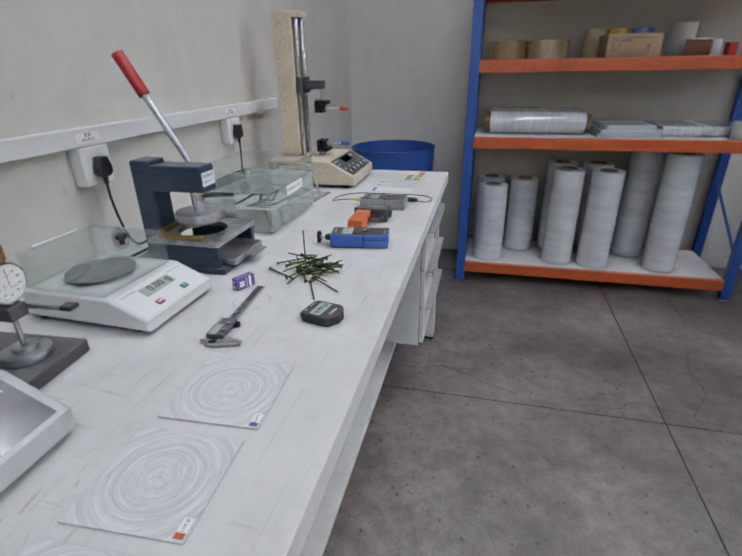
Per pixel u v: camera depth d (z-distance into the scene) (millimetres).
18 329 690
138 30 1217
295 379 686
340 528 1349
